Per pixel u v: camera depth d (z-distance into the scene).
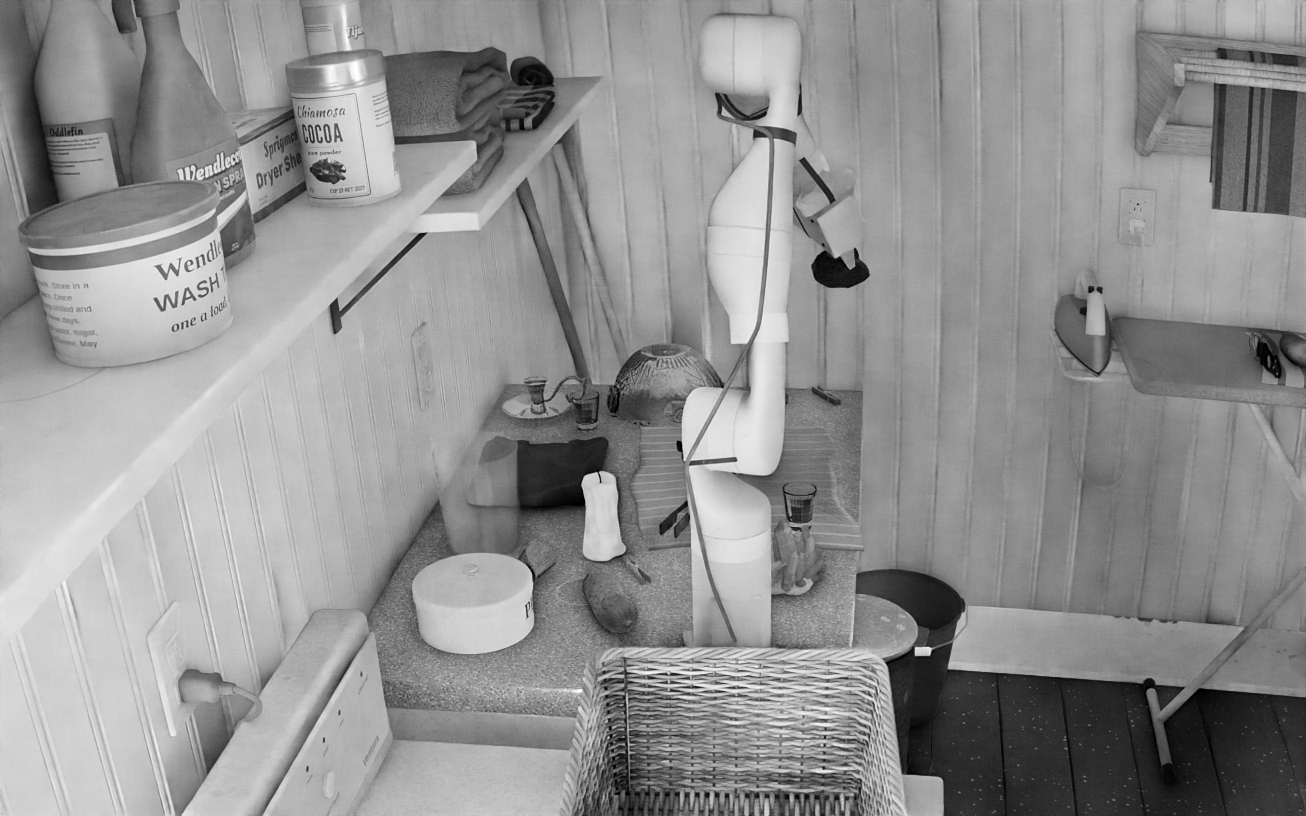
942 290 2.802
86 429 0.882
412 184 1.285
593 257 2.878
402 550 2.115
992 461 2.980
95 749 1.334
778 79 1.418
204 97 1.062
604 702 1.520
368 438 1.946
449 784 1.646
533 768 1.646
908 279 2.814
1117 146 2.488
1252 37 2.251
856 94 2.623
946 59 2.516
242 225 1.124
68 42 1.060
